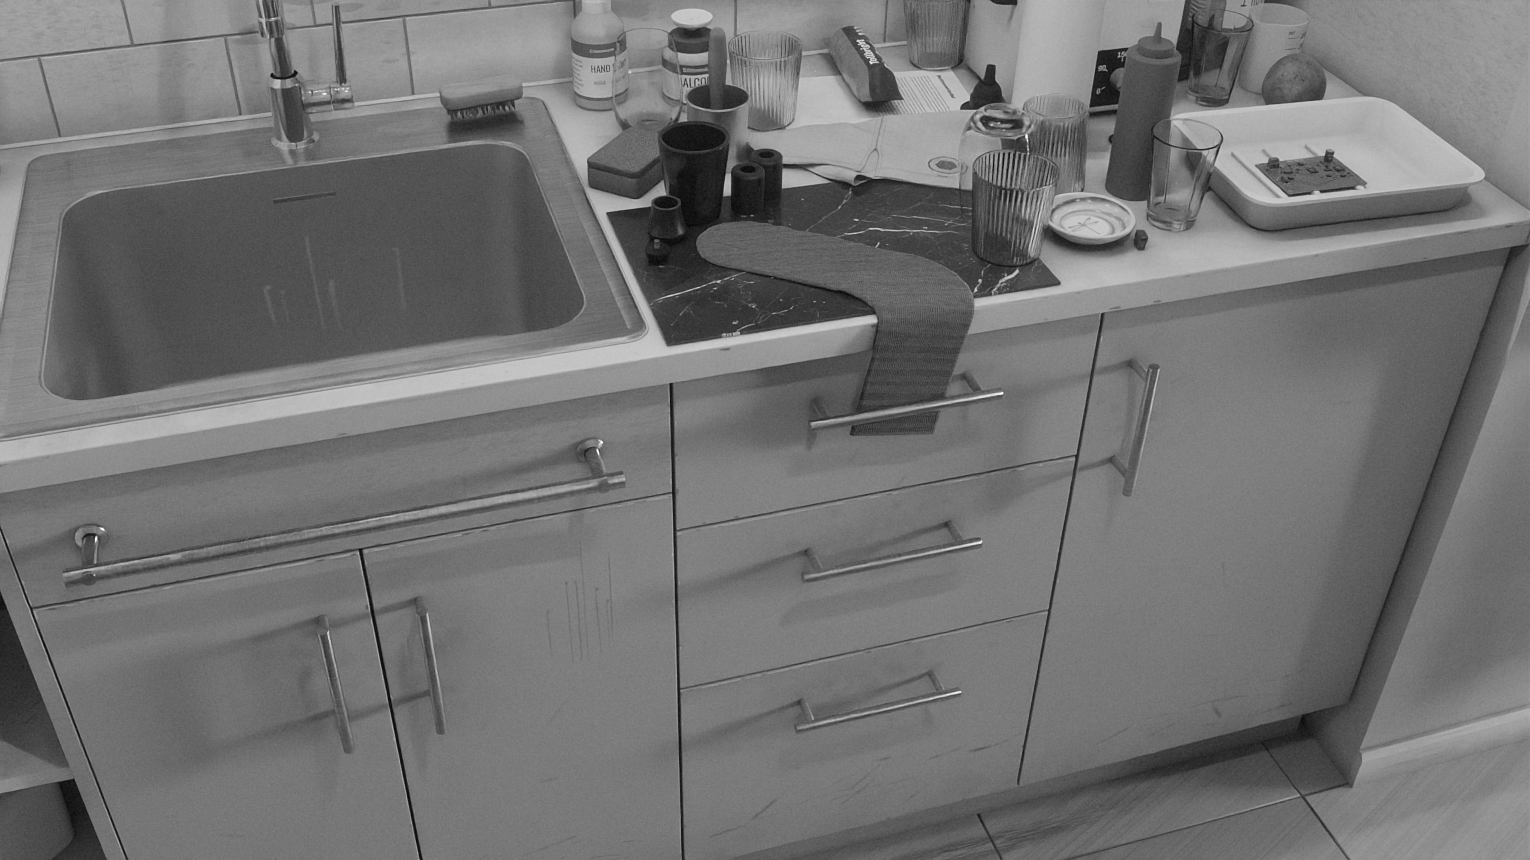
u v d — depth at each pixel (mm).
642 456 1454
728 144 1511
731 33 1868
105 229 1618
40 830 1765
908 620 1708
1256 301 1580
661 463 1466
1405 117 1697
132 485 1302
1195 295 1521
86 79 1663
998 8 1759
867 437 1527
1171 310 1551
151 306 1685
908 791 1897
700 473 1488
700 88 1648
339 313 1759
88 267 1608
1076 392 1578
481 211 1745
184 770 1513
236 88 1722
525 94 1806
